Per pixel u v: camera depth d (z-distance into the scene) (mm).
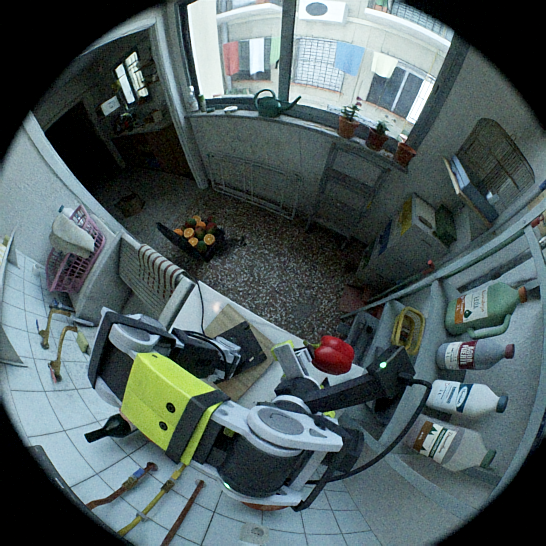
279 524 162
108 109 754
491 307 218
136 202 1570
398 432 288
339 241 1646
